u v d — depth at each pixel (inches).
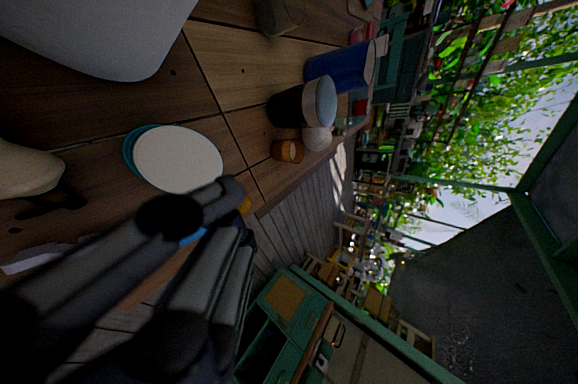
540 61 65.20
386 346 55.95
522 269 74.87
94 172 7.44
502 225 97.26
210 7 9.32
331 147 28.30
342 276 79.18
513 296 72.69
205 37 9.50
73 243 7.49
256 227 54.17
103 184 7.76
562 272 58.44
